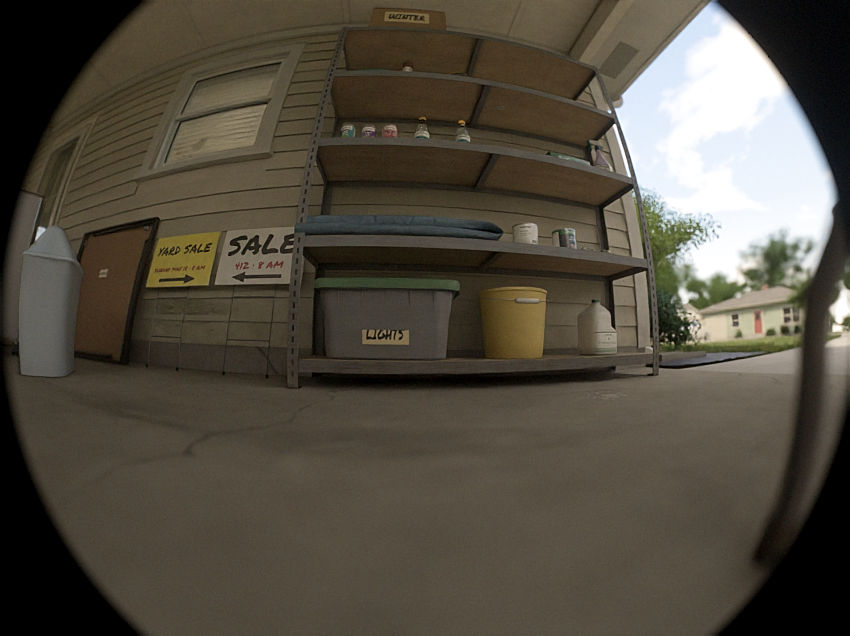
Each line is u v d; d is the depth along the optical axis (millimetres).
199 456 294
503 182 1367
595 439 410
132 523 126
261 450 358
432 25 1141
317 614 107
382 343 1003
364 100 1258
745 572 70
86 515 101
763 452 203
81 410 306
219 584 108
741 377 724
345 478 305
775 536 66
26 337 355
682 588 89
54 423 210
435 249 1142
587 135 1426
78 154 1136
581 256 1083
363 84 1142
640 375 1142
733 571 78
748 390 523
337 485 285
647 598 94
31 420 173
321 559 160
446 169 1273
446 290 1034
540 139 1502
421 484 299
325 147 1065
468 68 1414
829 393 263
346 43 1189
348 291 996
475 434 490
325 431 485
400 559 169
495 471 330
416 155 1162
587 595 114
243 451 343
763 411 338
